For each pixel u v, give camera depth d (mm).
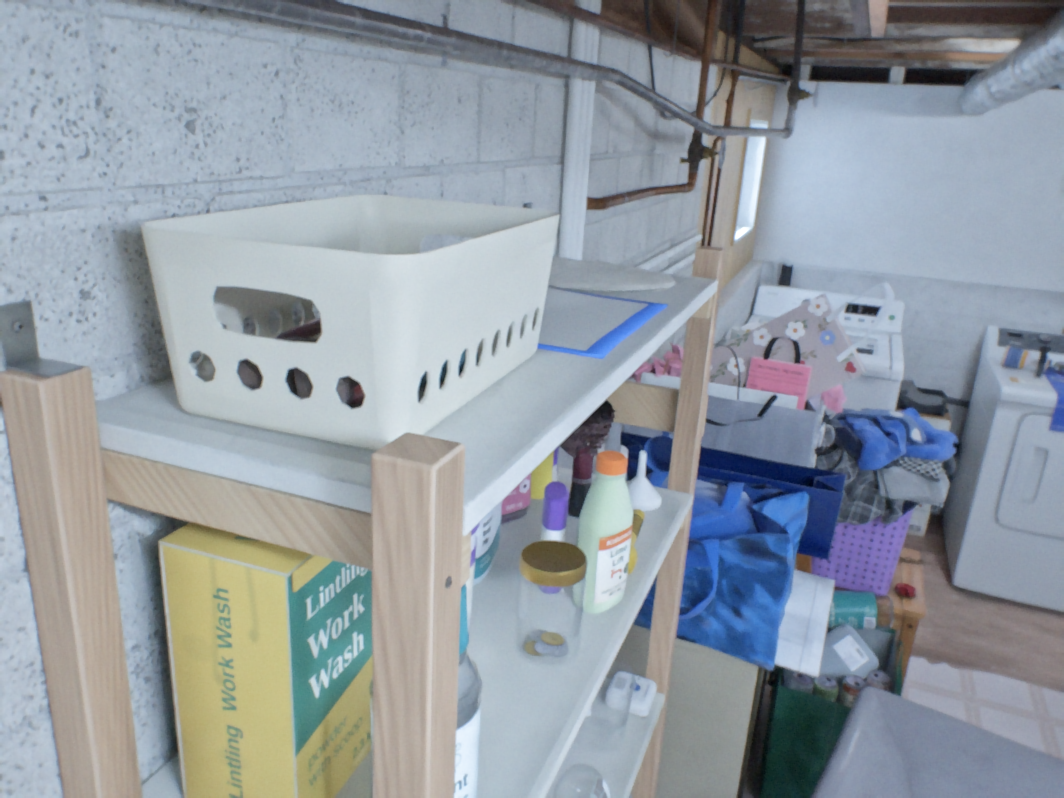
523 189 1277
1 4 489
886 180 4011
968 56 3274
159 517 675
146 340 632
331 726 673
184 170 638
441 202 767
